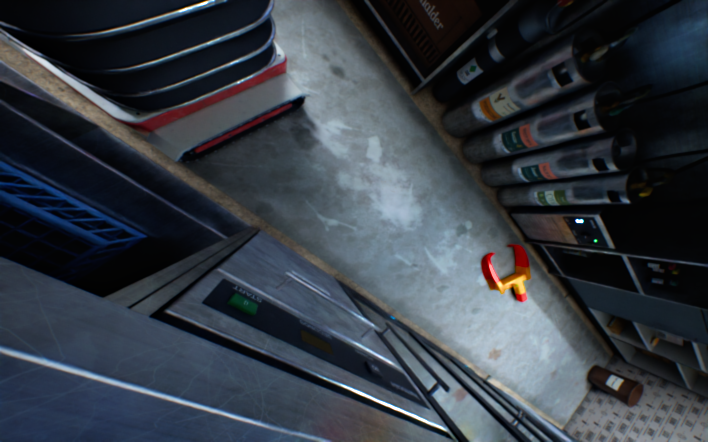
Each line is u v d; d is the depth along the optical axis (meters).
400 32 0.899
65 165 0.340
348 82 0.958
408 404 0.287
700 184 1.054
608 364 2.381
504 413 0.893
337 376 0.232
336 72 0.934
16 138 0.318
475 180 1.318
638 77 0.889
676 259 0.962
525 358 1.765
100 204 0.361
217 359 0.110
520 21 0.709
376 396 0.249
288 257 0.680
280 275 0.436
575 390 2.178
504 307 1.577
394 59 1.028
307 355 0.231
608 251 1.162
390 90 1.037
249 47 0.519
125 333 0.091
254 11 0.446
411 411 0.274
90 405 0.072
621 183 0.886
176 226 0.403
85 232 0.289
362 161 1.029
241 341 0.182
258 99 0.706
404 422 0.176
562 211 1.184
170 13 0.349
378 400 0.245
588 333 2.127
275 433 0.098
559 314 1.877
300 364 0.207
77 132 0.582
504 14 0.652
